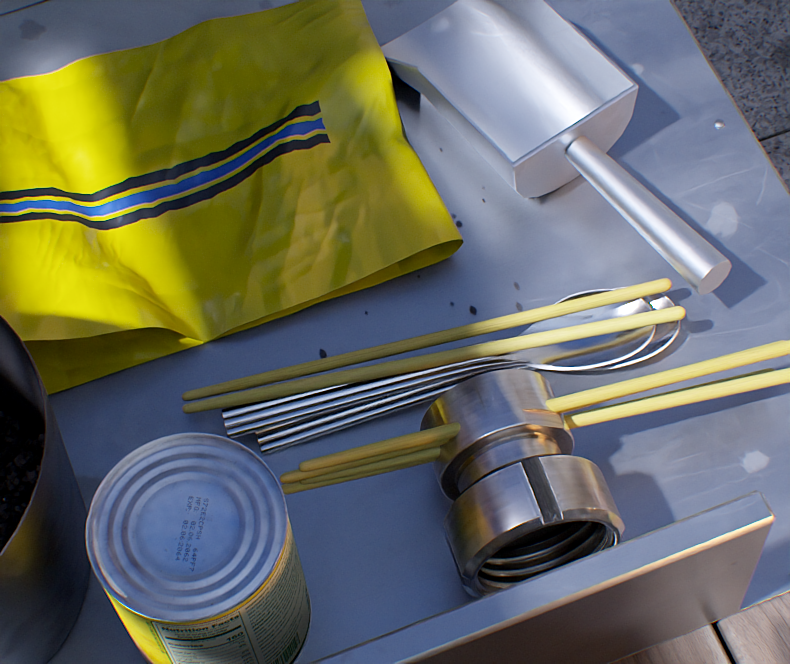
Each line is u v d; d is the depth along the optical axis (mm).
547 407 686
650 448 733
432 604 703
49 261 758
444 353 735
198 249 790
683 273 735
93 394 761
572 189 802
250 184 797
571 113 816
